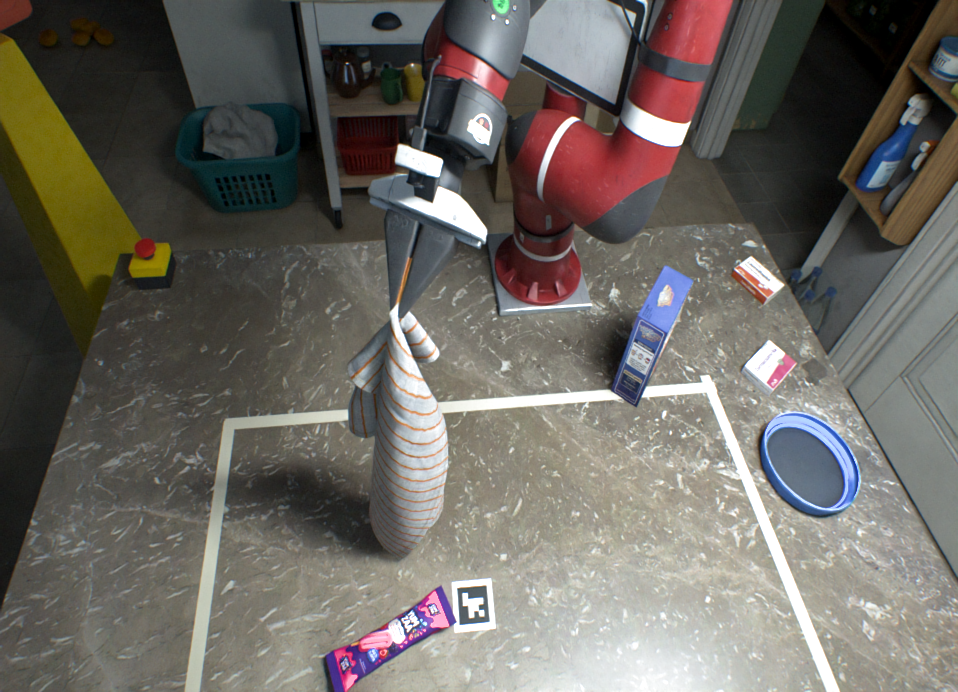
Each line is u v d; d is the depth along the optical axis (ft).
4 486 5.631
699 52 2.553
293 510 3.177
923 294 5.865
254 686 2.687
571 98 3.231
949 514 5.787
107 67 9.872
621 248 4.570
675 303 3.344
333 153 7.100
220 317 3.898
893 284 5.941
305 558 3.035
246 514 3.145
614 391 3.757
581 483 3.391
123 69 9.871
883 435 6.526
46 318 6.803
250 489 3.227
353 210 8.254
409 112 7.057
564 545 3.173
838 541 3.299
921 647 2.999
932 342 5.861
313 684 2.709
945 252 5.506
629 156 2.849
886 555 3.272
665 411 3.721
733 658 2.904
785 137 10.126
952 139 4.861
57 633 2.754
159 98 9.467
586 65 3.067
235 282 4.085
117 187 8.177
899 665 2.941
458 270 4.306
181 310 3.909
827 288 6.480
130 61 10.026
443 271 4.289
